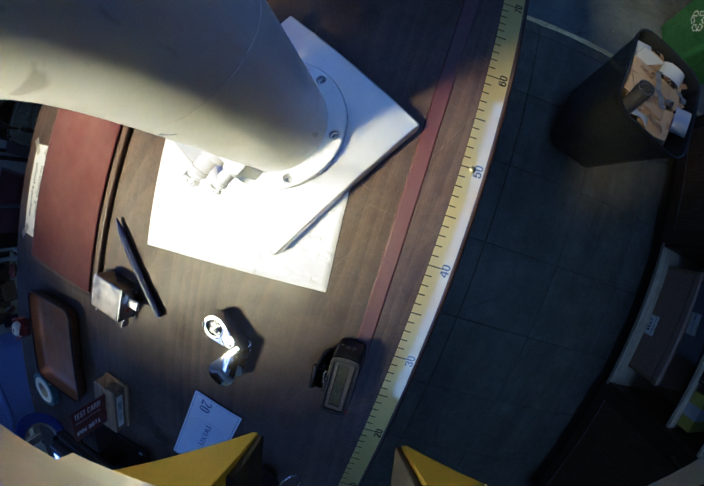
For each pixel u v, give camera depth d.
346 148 0.258
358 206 0.280
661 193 1.024
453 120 0.261
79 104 0.074
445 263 0.277
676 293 0.889
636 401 0.883
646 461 0.665
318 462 0.322
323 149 0.250
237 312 0.308
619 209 1.065
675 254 0.958
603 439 0.929
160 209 0.304
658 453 0.633
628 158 0.766
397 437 1.303
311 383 0.281
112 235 0.317
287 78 0.148
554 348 1.171
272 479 0.310
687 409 0.649
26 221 0.339
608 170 1.052
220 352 0.317
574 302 1.138
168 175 0.298
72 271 0.319
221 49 0.093
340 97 0.243
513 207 1.125
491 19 0.241
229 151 0.173
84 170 0.298
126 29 0.056
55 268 0.323
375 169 0.275
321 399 0.275
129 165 0.303
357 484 0.321
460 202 0.269
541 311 1.160
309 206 0.268
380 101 0.249
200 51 0.085
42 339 0.355
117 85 0.073
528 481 1.265
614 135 0.717
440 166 0.268
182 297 0.314
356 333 0.296
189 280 0.310
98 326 0.338
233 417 0.325
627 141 0.693
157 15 0.060
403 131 0.251
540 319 1.164
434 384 1.250
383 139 0.253
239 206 0.275
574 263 1.120
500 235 1.144
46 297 0.325
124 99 0.082
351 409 0.307
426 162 0.268
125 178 0.306
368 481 1.358
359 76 0.248
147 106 0.093
